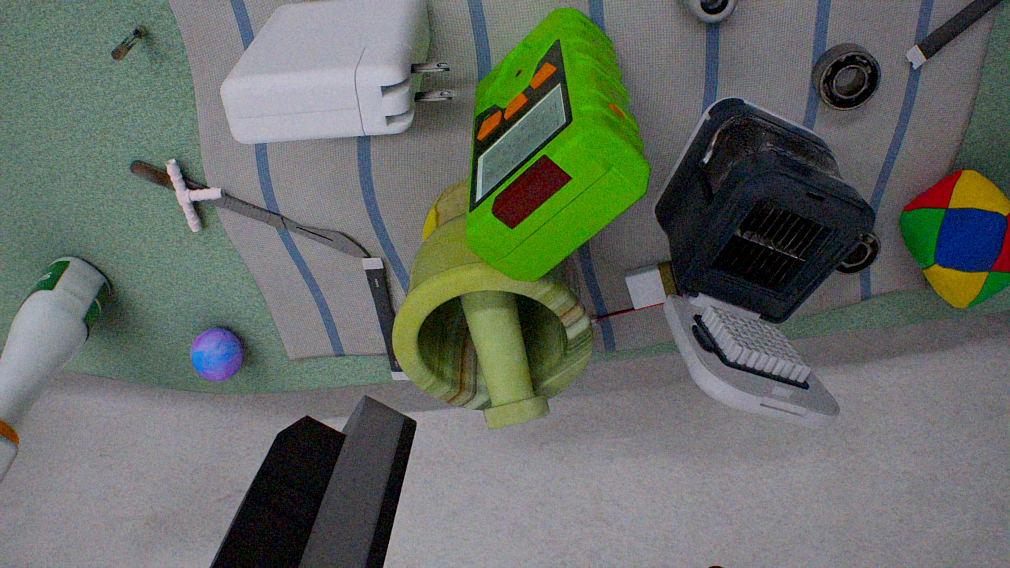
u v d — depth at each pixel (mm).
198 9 344
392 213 429
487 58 365
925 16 343
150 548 592
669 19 350
